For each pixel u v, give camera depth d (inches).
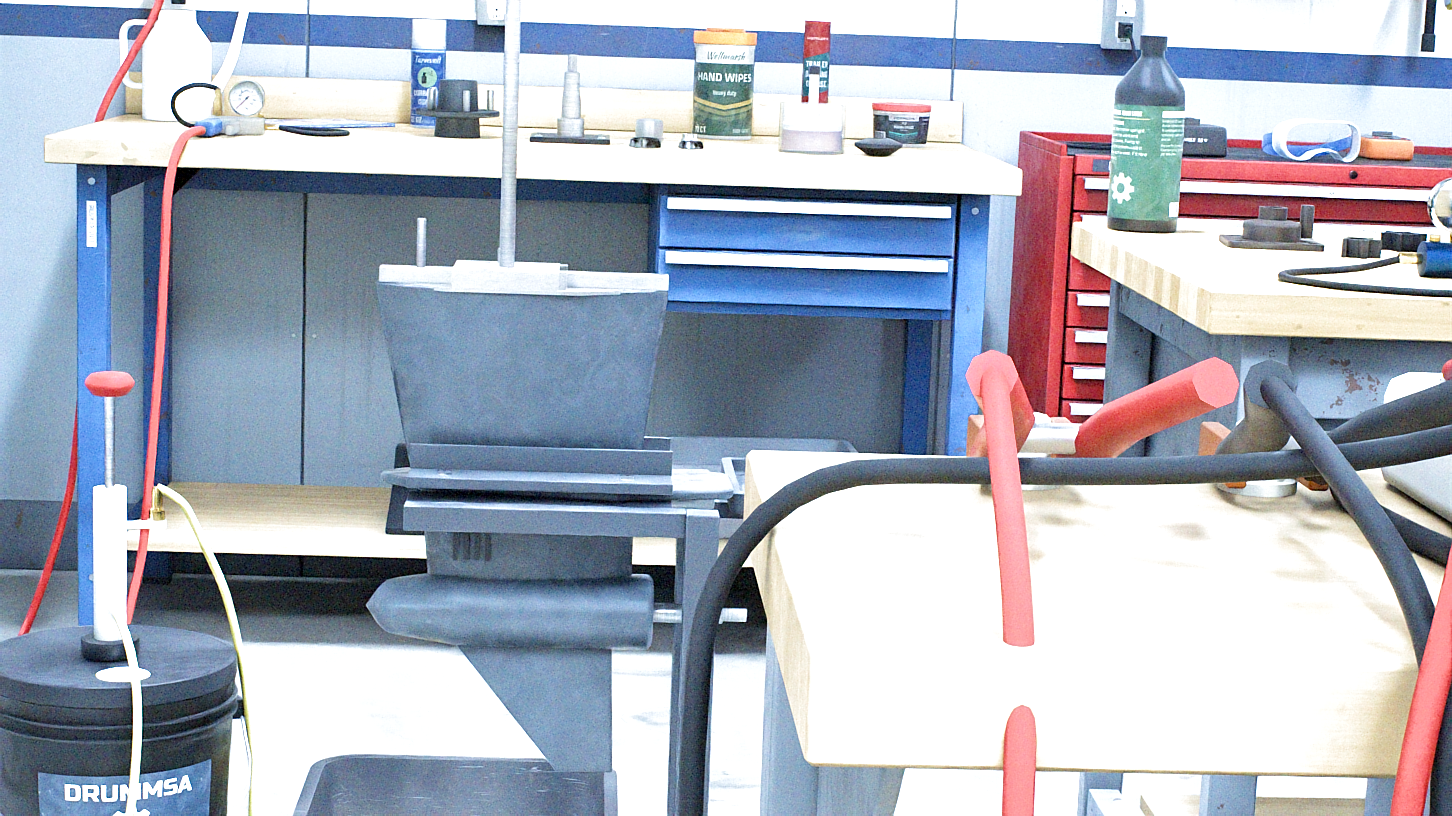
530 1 193.05
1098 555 29.63
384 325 112.26
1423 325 99.61
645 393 113.28
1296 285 101.95
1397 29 196.45
